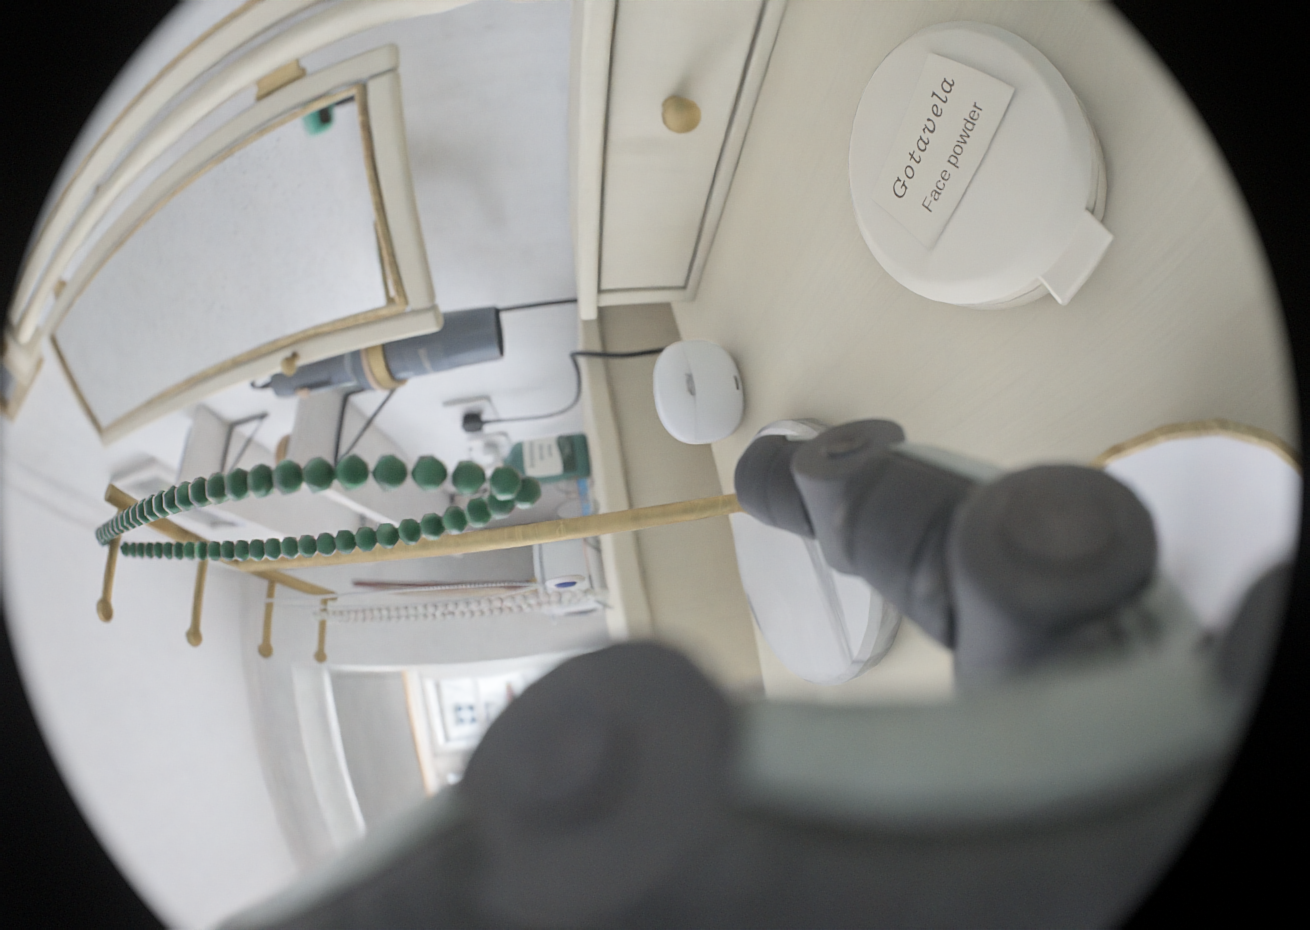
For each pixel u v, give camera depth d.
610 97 0.119
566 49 0.162
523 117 0.208
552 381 0.570
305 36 0.052
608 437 0.337
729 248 0.193
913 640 0.099
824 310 0.128
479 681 1.604
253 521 0.452
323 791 0.991
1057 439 0.051
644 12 0.081
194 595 0.084
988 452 0.071
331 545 0.079
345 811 1.058
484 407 0.579
